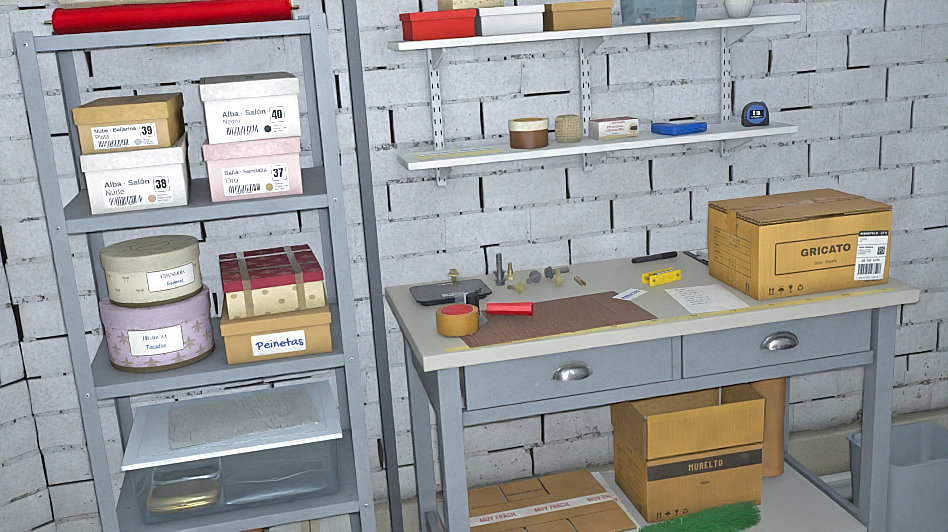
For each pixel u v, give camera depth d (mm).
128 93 2452
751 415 2604
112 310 2168
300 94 2547
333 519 2524
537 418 2934
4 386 2530
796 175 2934
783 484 2795
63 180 2466
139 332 2167
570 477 2845
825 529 2549
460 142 2675
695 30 2751
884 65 2913
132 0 2172
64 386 2591
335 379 2758
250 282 2200
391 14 2550
